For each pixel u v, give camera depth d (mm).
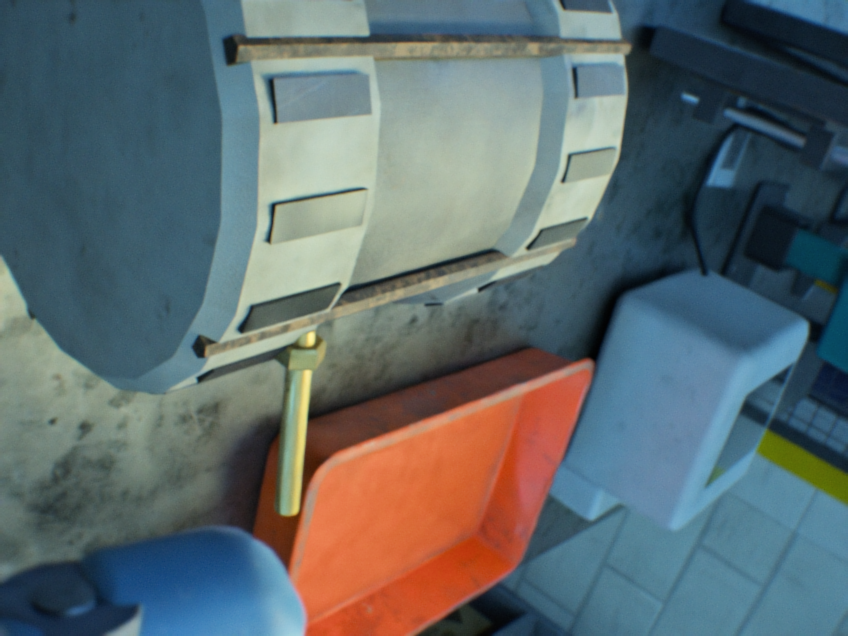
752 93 614
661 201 783
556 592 2538
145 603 65
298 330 256
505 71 273
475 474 747
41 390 389
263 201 207
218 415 484
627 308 778
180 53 204
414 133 248
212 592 67
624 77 313
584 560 2468
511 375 655
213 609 67
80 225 255
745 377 725
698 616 2263
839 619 2024
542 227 313
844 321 924
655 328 762
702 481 773
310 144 213
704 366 738
